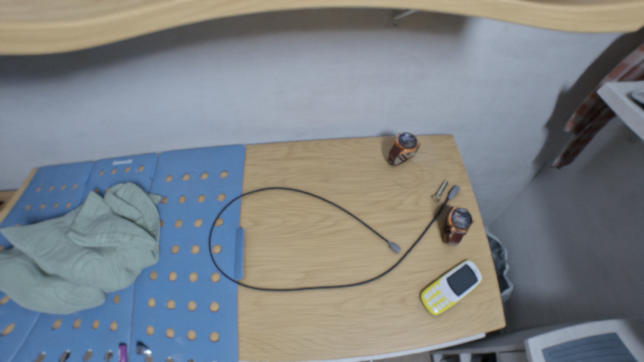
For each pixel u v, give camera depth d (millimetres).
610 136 555
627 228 528
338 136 649
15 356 401
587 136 547
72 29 151
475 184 886
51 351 376
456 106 586
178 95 504
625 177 528
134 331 401
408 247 494
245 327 424
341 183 559
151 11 152
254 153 595
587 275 630
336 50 461
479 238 499
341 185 557
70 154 594
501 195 976
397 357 1116
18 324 397
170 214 519
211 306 439
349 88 534
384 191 551
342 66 490
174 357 386
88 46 163
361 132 643
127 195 475
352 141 610
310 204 537
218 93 515
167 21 162
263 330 423
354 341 416
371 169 575
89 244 388
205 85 494
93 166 578
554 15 167
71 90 439
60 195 536
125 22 154
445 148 603
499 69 497
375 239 503
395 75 513
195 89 499
